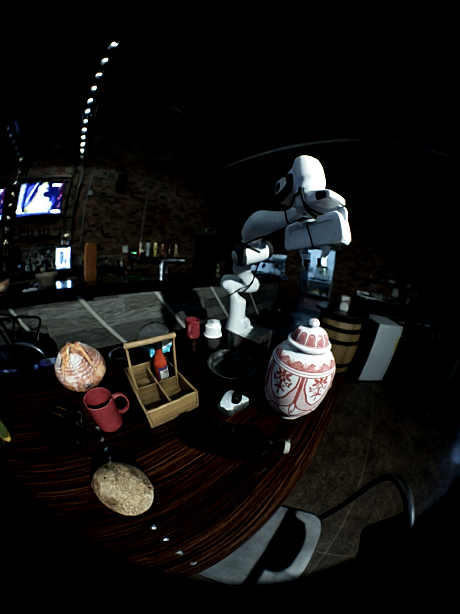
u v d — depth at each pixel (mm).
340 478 518
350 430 955
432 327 2391
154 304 1905
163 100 1327
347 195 3791
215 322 895
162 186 4019
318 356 339
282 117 2462
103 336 1442
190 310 2362
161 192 4068
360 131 1978
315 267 7771
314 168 303
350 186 3639
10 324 500
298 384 320
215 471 219
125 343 327
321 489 477
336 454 749
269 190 5602
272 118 2608
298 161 324
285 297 5793
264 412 412
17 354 241
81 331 1227
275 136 3405
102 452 174
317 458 758
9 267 1020
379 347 1521
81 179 2139
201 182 4983
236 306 1069
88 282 1208
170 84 1255
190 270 5659
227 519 103
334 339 1609
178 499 134
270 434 332
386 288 3470
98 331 1389
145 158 3254
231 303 1083
